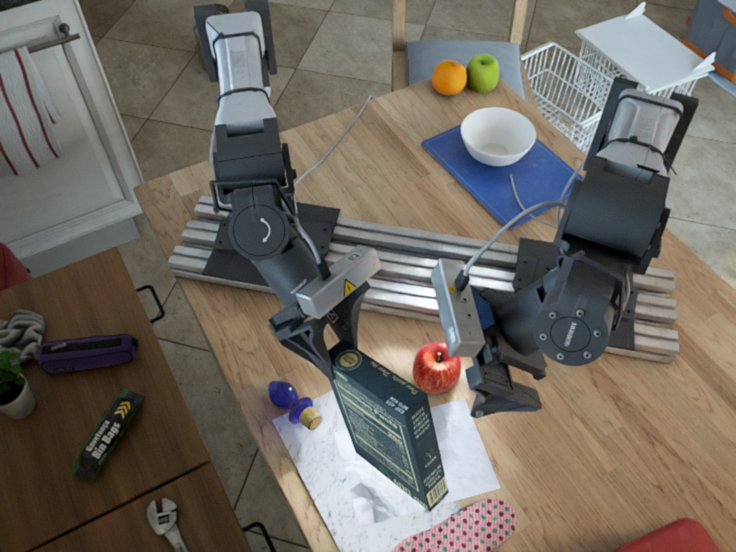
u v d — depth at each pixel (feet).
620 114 2.248
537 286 1.993
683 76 7.831
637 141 1.989
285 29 9.833
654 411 3.409
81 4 10.295
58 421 4.458
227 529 4.029
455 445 3.305
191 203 4.303
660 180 1.833
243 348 3.649
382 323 3.742
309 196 4.334
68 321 4.941
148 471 4.249
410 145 4.621
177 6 10.231
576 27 9.835
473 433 3.342
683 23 9.898
